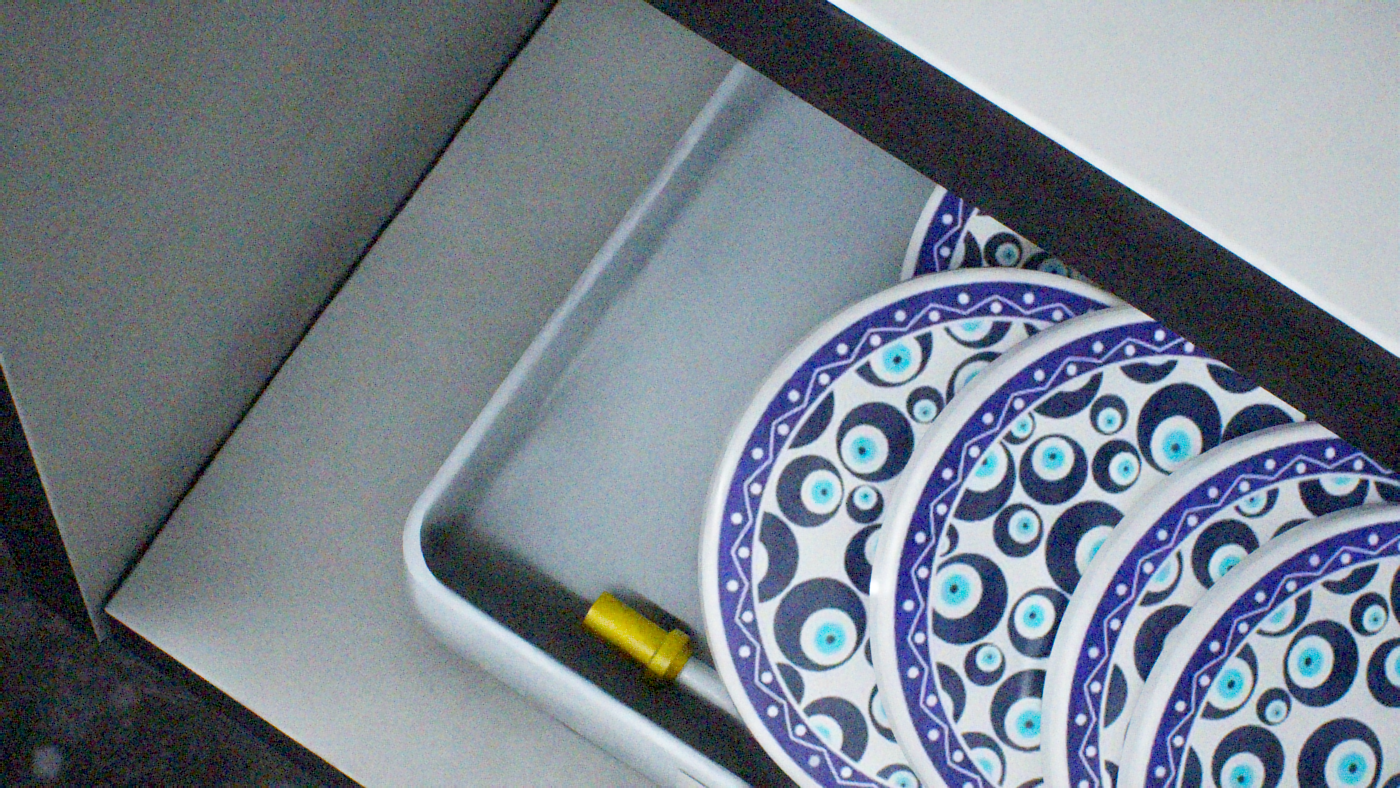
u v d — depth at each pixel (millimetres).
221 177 582
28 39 474
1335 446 621
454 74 672
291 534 664
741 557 622
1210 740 610
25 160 498
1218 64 284
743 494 621
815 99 301
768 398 621
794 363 621
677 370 674
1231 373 623
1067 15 285
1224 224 279
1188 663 608
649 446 669
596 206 689
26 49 475
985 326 627
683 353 676
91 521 625
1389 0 287
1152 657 615
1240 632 610
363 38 608
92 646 778
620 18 702
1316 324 281
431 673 656
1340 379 286
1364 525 615
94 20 492
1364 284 278
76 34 489
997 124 285
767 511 622
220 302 621
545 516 663
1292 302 280
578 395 671
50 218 521
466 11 655
